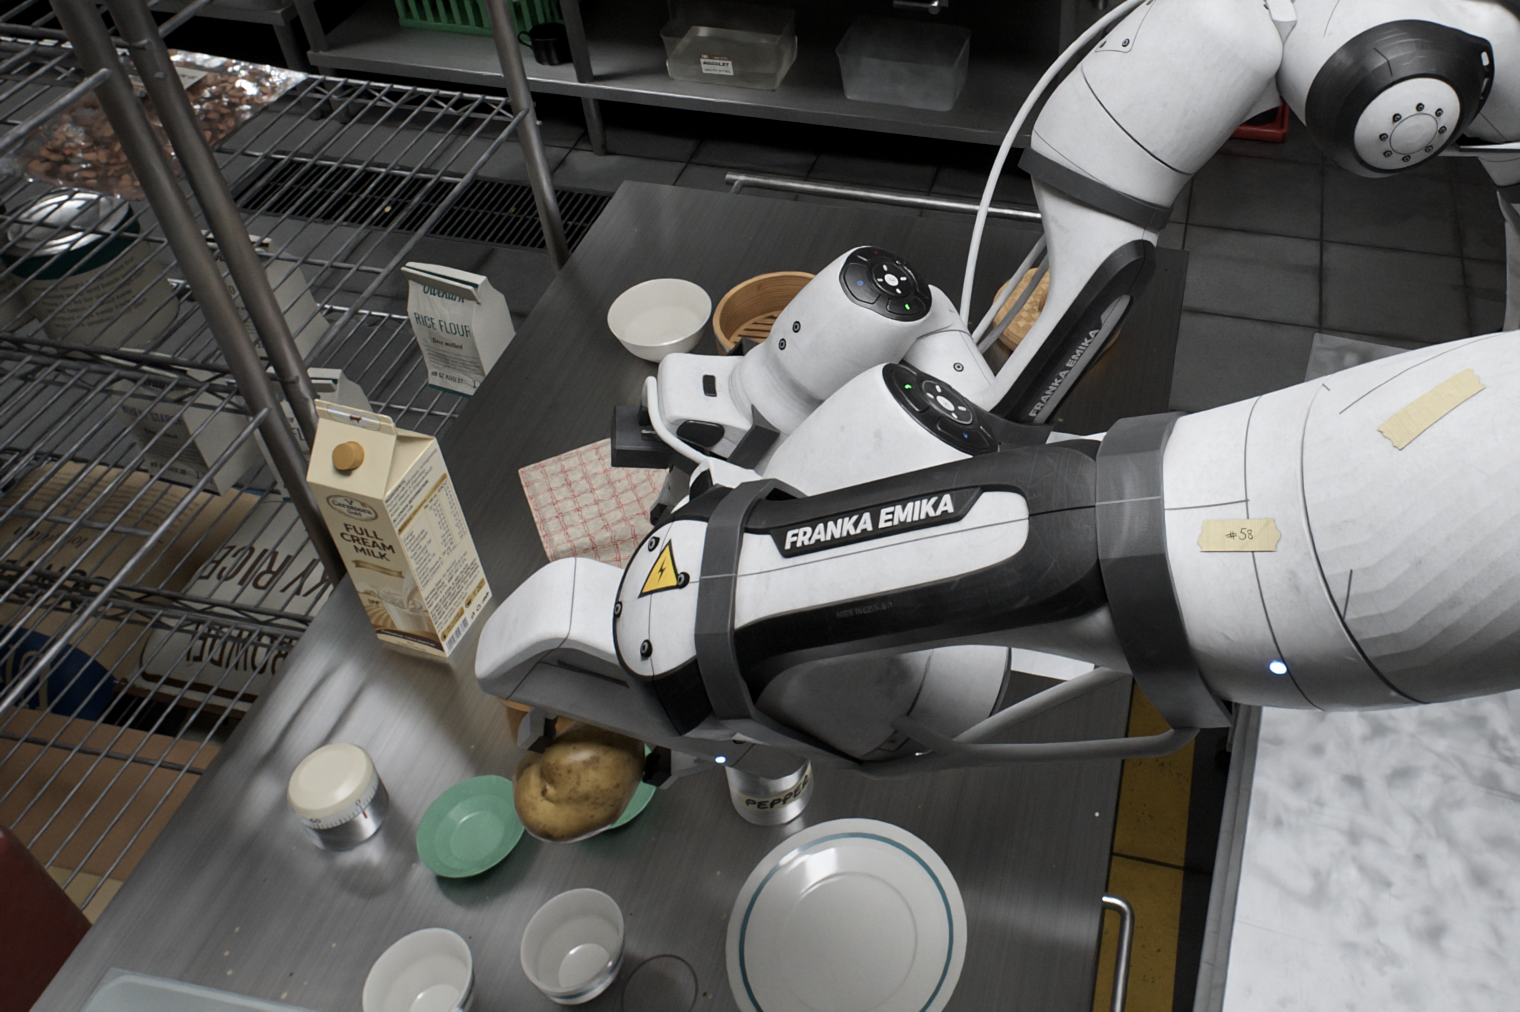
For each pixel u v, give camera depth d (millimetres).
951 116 3019
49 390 2645
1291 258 2945
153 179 1048
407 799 1110
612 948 1005
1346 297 2843
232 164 3237
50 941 1135
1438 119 835
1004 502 458
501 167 3225
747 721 517
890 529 481
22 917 1104
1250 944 981
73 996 999
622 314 1512
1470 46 847
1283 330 2763
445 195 3143
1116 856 1908
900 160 3242
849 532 492
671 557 539
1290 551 416
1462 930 990
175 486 2050
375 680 1197
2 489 2350
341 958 1015
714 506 549
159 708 2103
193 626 1723
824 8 3408
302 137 3326
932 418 623
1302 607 415
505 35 1525
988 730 579
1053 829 1087
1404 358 430
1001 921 1031
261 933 1030
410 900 1047
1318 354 1463
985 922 1030
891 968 1001
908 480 489
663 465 991
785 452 659
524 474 1380
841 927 1024
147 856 1078
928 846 1057
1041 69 3174
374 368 2687
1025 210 1755
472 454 1405
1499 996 955
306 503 1283
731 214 1725
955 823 1091
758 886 1038
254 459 1670
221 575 1764
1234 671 437
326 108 3428
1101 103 891
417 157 3258
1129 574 427
